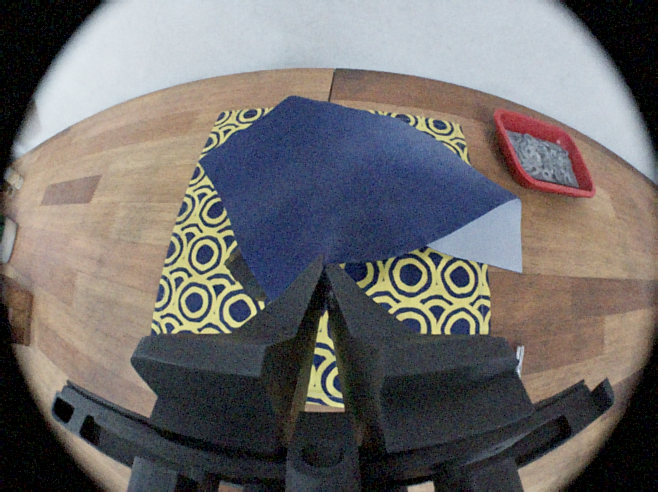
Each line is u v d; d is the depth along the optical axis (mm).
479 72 239
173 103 254
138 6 143
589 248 176
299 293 80
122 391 146
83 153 246
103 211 205
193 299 172
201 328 165
